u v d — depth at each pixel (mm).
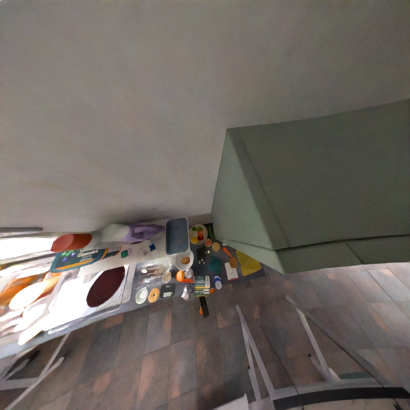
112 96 92
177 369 1279
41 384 1283
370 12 84
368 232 78
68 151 133
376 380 817
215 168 206
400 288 1676
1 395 1281
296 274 1665
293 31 80
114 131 116
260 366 867
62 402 1239
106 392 1242
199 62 82
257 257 98
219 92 98
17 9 66
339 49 93
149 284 864
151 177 202
